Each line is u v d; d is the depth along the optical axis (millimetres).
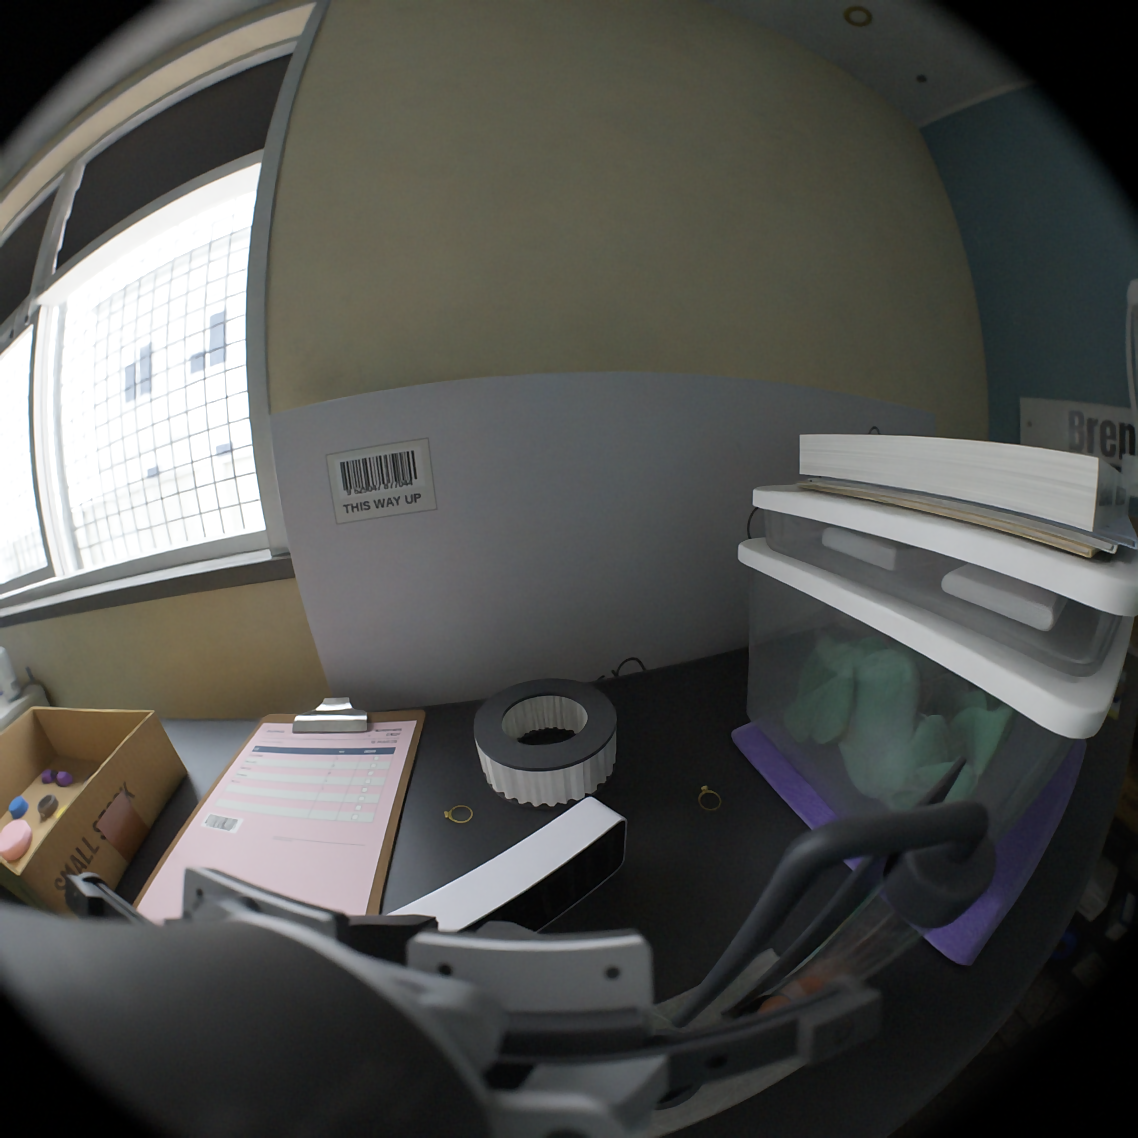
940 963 74
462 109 330
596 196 416
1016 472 90
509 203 403
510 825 266
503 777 282
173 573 457
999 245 377
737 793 267
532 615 477
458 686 486
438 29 236
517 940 52
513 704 350
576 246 439
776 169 420
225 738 352
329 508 398
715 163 411
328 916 51
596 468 441
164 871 162
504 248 425
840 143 396
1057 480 68
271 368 414
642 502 462
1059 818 91
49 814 140
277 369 416
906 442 154
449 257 417
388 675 465
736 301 495
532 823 267
